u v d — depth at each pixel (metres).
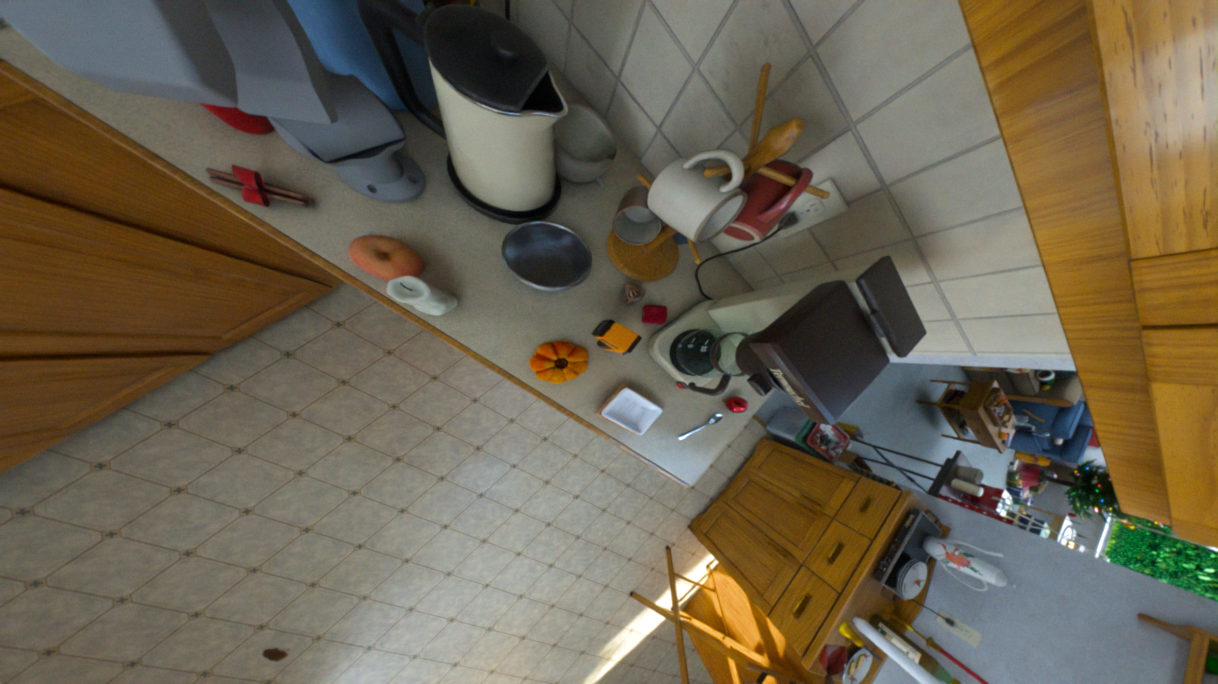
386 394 1.135
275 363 1.005
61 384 0.627
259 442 1.001
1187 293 0.118
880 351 0.347
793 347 0.285
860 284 0.308
